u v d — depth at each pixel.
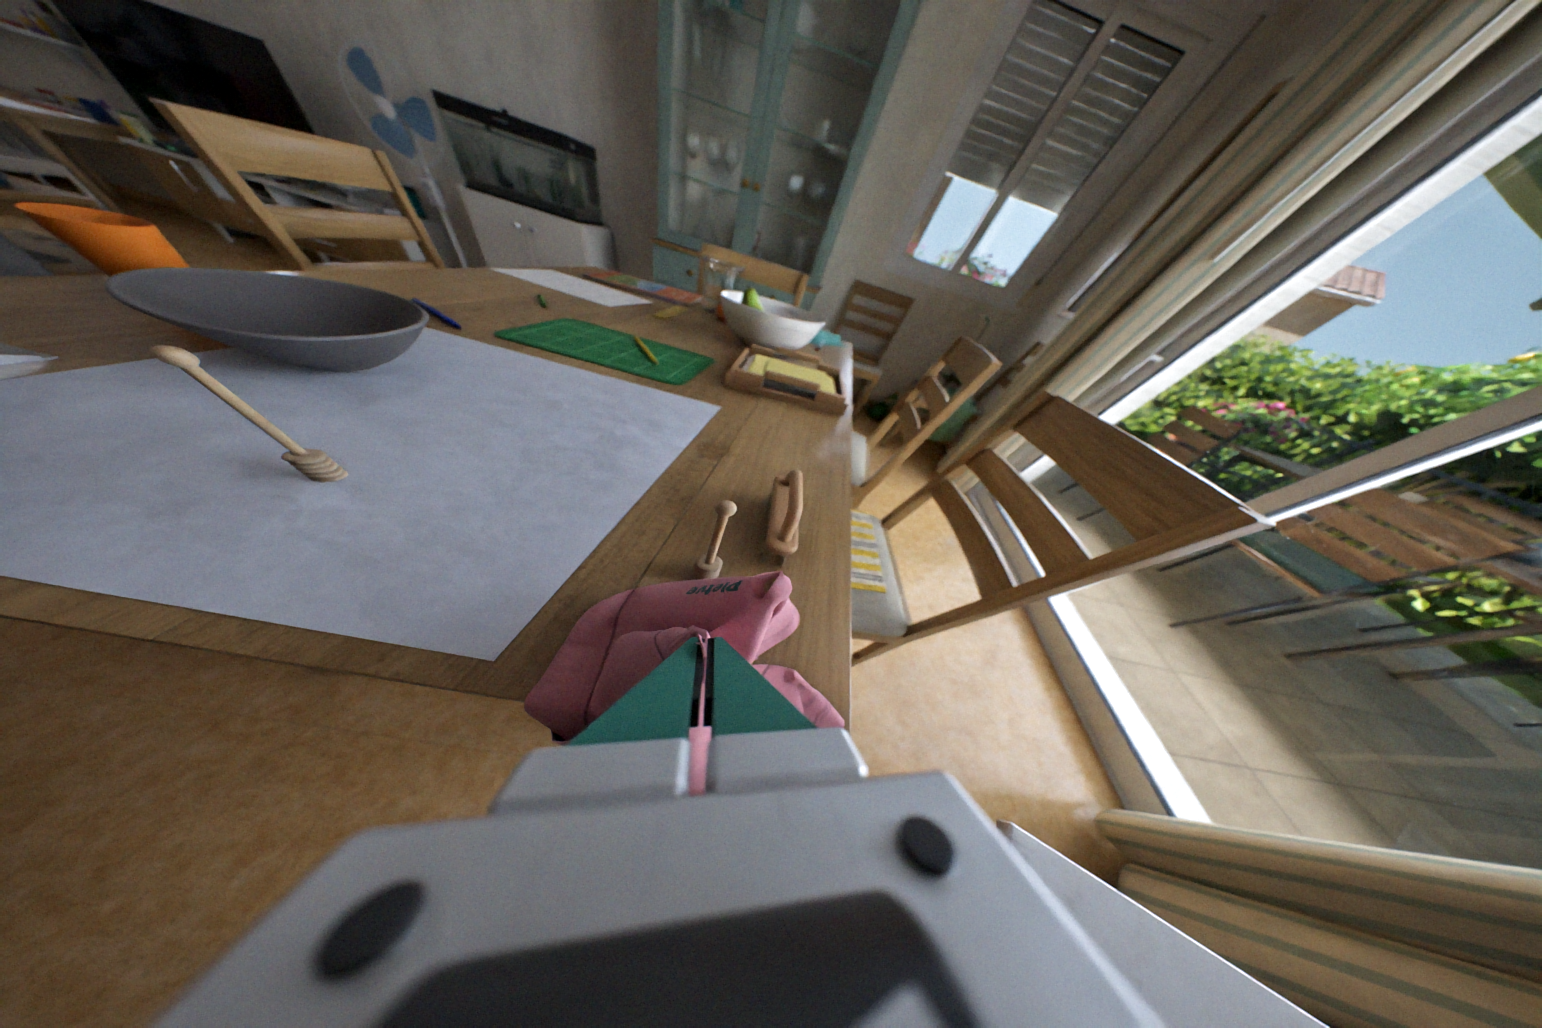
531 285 0.746
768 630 0.190
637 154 1.800
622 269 2.257
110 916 0.445
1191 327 1.226
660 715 0.067
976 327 2.266
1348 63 0.841
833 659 0.240
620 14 1.455
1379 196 0.903
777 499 0.307
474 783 0.620
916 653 1.081
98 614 0.161
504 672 0.184
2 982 0.400
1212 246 1.045
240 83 1.661
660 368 0.562
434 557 0.222
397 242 1.996
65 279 0.349
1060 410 0.528
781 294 1.962
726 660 0.091
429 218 2.162
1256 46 1.327
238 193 0.618
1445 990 0.418
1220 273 1.067
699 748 0.130
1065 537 0.451
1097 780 0.915
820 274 1.890
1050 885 0.175
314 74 1.715
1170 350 1.274
